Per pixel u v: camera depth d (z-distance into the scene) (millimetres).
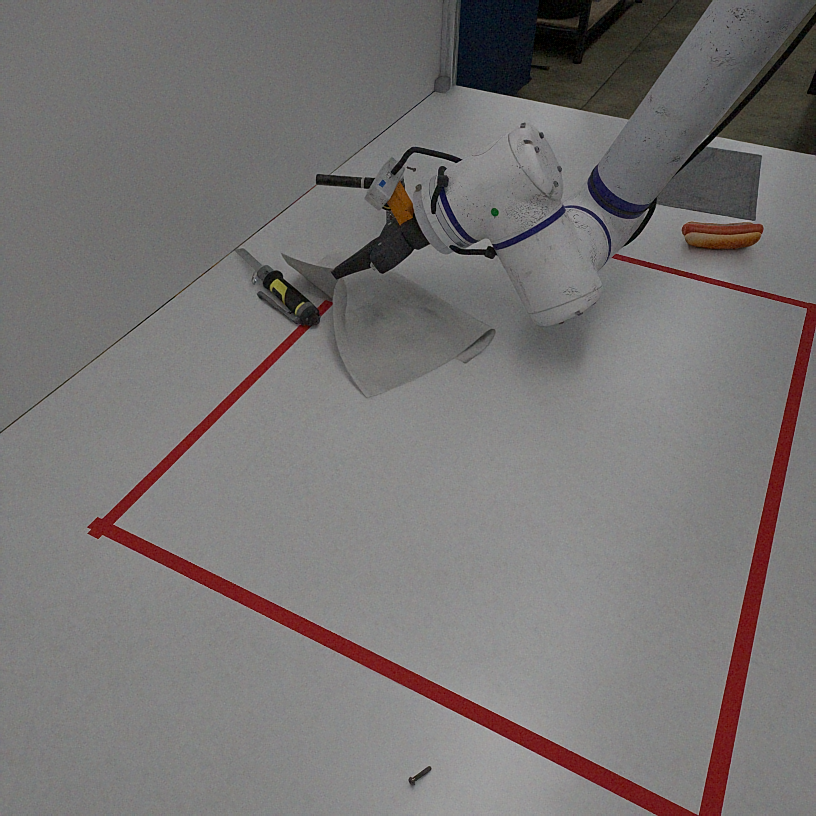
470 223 936
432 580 798
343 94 1409
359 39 1398
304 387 1016
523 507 870
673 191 1412
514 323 1121
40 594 785
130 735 681
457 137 1578
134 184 1017
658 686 717
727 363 1057
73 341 1011
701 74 821
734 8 771
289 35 1210
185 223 1133
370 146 1545
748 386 1023
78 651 739
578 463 920
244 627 758
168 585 793
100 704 701
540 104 1702
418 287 1159
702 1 4684
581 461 922
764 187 1425
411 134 1587
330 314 1134
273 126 1249
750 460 925
